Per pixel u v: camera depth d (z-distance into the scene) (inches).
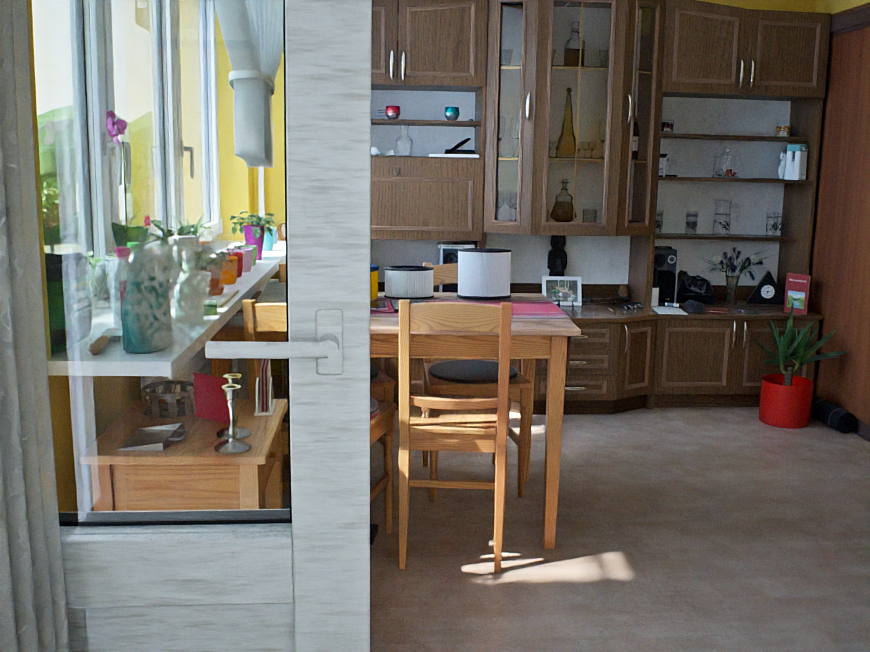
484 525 118.66
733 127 186.59
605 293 190.97
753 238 183.14
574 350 167.82
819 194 177.42
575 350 167.83
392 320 107.97
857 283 162.77
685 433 161.13
